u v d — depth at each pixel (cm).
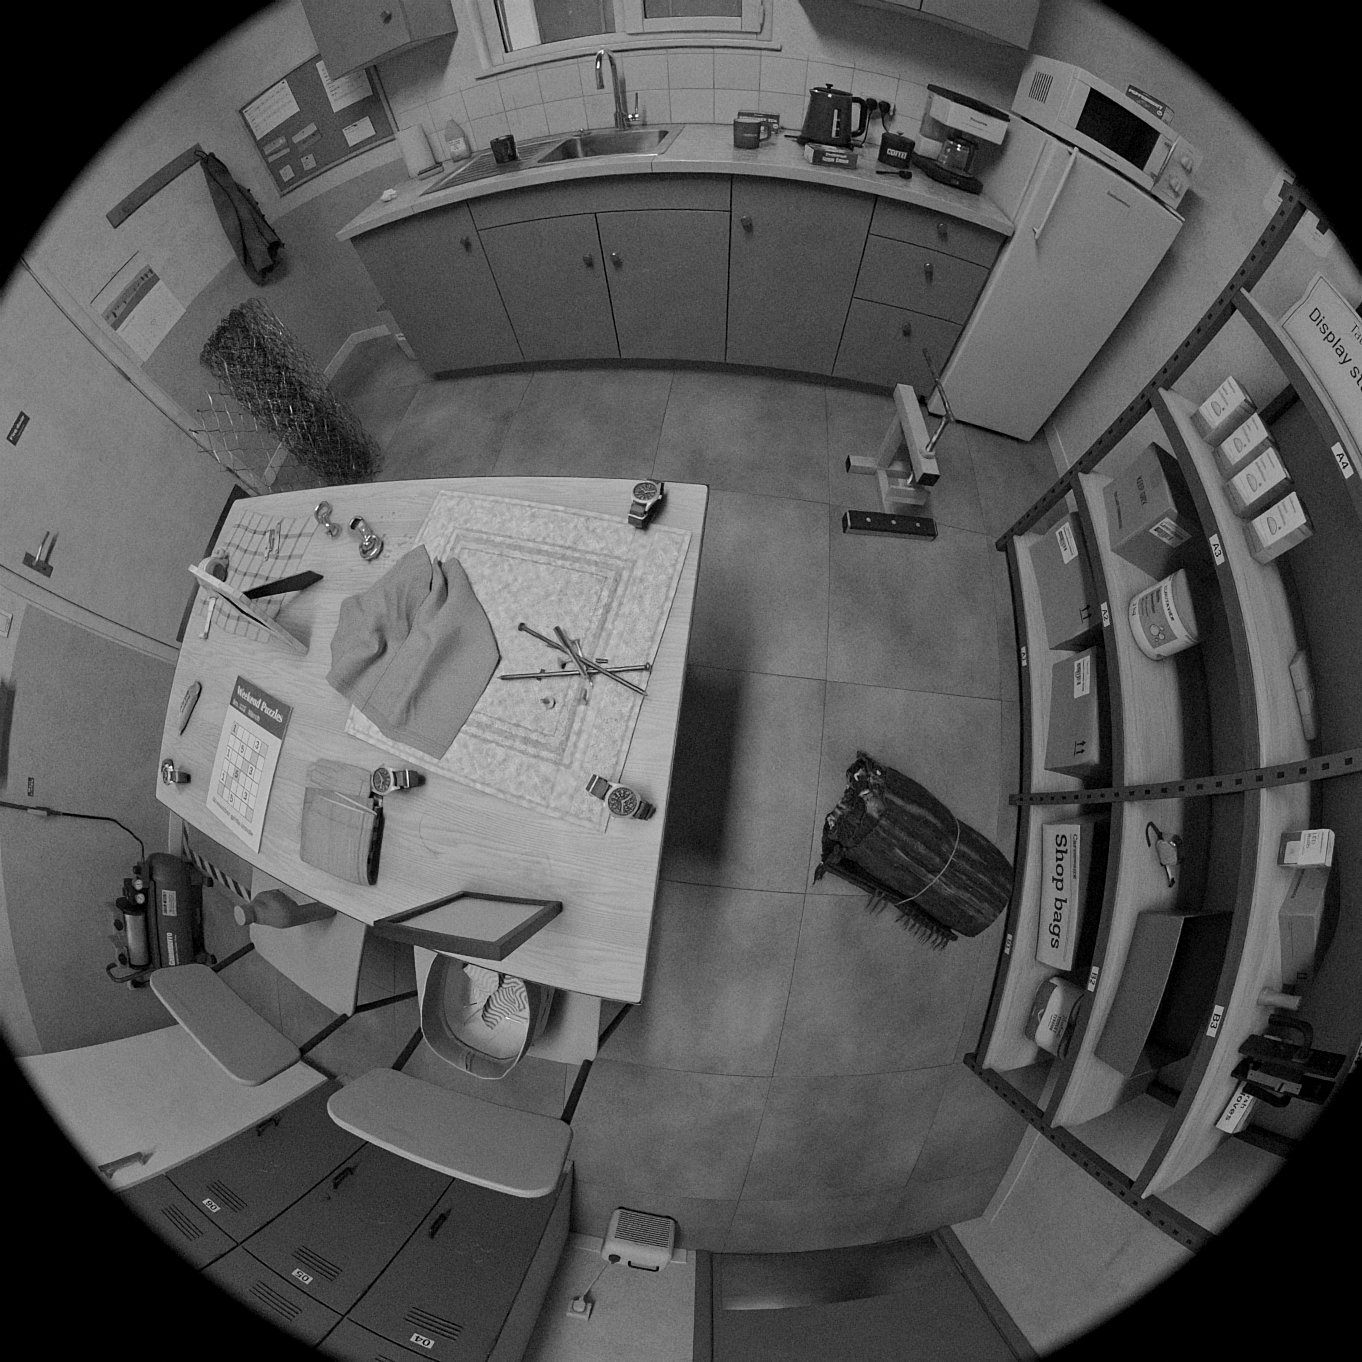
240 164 54.0
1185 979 52.9
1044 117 37.8
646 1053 105.3
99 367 49.2
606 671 56.6
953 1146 86.8
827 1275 59.7
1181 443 55.2
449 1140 39.1
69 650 66.3
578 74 69.6
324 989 69.7
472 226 96.4
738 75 70.2
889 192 74.8
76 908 52.3
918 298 109.4
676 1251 76.5
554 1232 64.7
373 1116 38.1
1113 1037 52.7
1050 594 119.1
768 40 56.6
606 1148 94.6
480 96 72.1
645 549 62.6
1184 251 48.3
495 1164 36.7
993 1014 94.5
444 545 64.2
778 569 141.9
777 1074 102.0
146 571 102.3
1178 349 47.8
